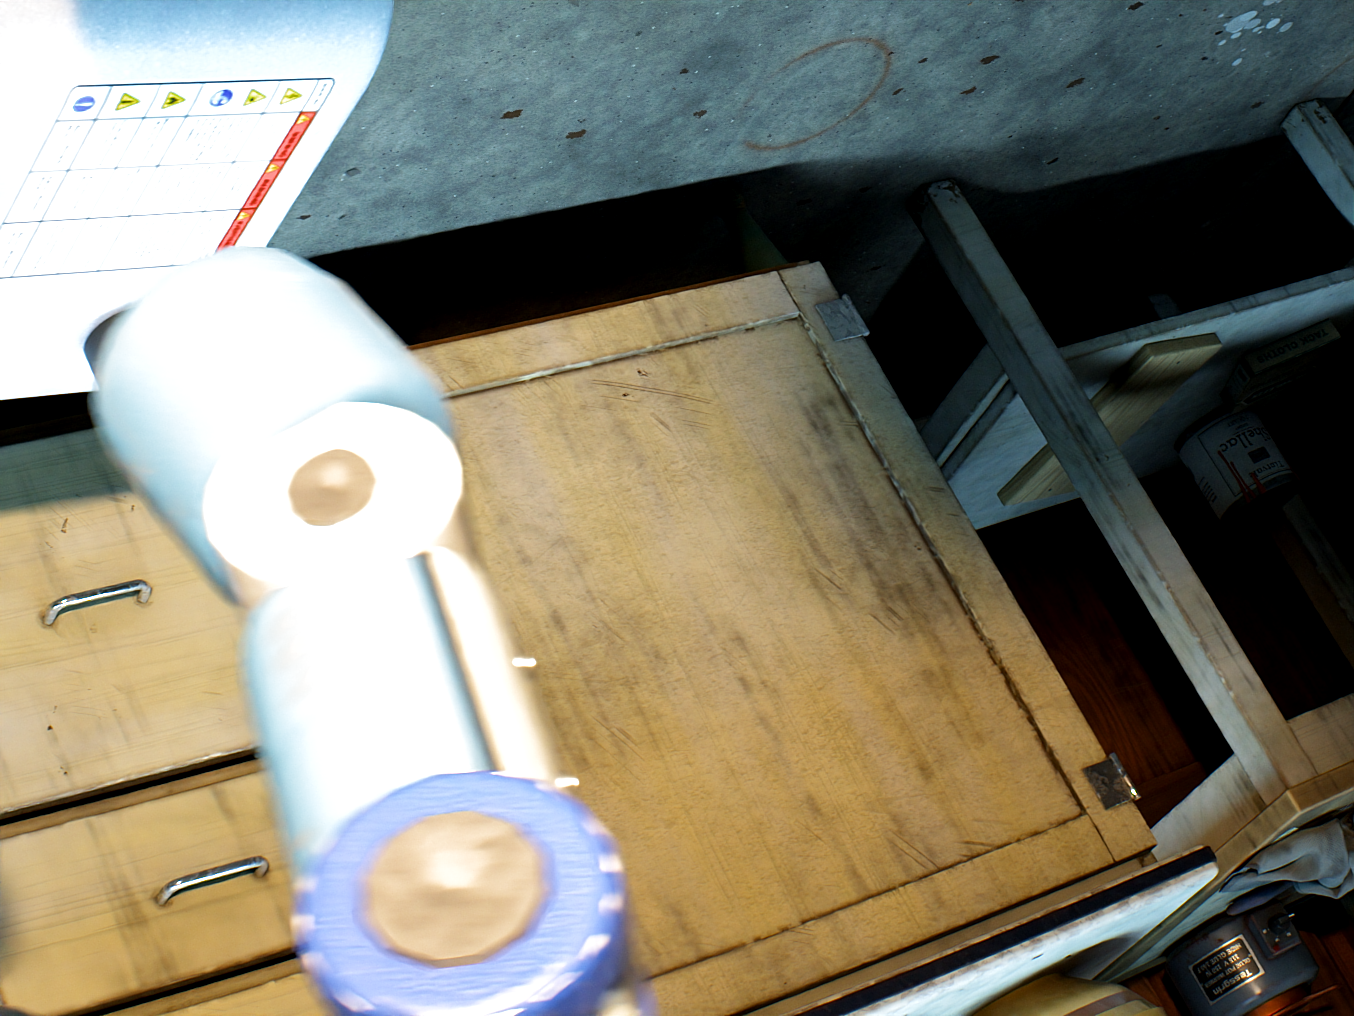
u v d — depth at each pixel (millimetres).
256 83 1520
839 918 2150
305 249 2427
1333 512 3485
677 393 2475
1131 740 3236
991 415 2900
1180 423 3211
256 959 1955
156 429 178
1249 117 3196
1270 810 2520
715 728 2244
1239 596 3454
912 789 2269
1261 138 3267
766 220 2810
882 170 2843
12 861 1934
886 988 2073
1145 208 3268
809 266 2628
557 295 2727
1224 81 3077
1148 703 3283
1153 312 3493
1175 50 2948
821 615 2362
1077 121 2974
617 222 2661
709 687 2270
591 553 2322
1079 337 3515
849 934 2143
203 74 1491
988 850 2252
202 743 2060
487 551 2286
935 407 3371
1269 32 3028
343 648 157
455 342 2416
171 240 1607
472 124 2389
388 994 136
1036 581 3355
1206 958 2751
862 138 2762
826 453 2488
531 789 146
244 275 184
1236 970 2732
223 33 1485
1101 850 2282
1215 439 3214
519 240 2598
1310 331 3144
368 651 156
